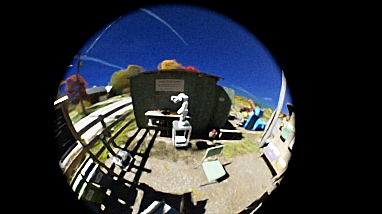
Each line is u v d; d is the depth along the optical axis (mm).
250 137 2254
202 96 1893
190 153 1802
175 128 1542
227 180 954
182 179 1160
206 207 554
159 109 2179
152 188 939
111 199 431
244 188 580
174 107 2171
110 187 650
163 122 2159
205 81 1632
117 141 1907
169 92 1928
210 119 2614
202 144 2110
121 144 1849
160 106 2190
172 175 1243
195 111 2173
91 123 824
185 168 1401
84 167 366
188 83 1735
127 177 1019
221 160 1497
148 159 1557
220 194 718
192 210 552
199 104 2034
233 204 393
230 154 1611
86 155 1055
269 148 704
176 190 943
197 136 2482
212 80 1577
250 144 1825
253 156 1269
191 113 2226
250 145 1760
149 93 1976
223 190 776
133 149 1767
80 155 424
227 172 1138
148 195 792
